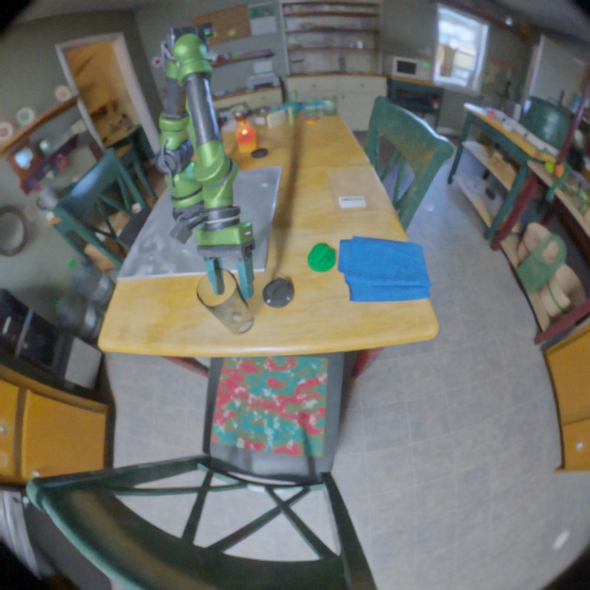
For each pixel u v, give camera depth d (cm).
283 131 104.4
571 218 66.3
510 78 164.8
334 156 83.6
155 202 199.8
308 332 45.7
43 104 61.4
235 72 210.4
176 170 50.6
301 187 72.5
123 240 80.8
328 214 63.9
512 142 95.1
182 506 74.5
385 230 59.1
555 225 159.3
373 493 77.2
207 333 47.2
